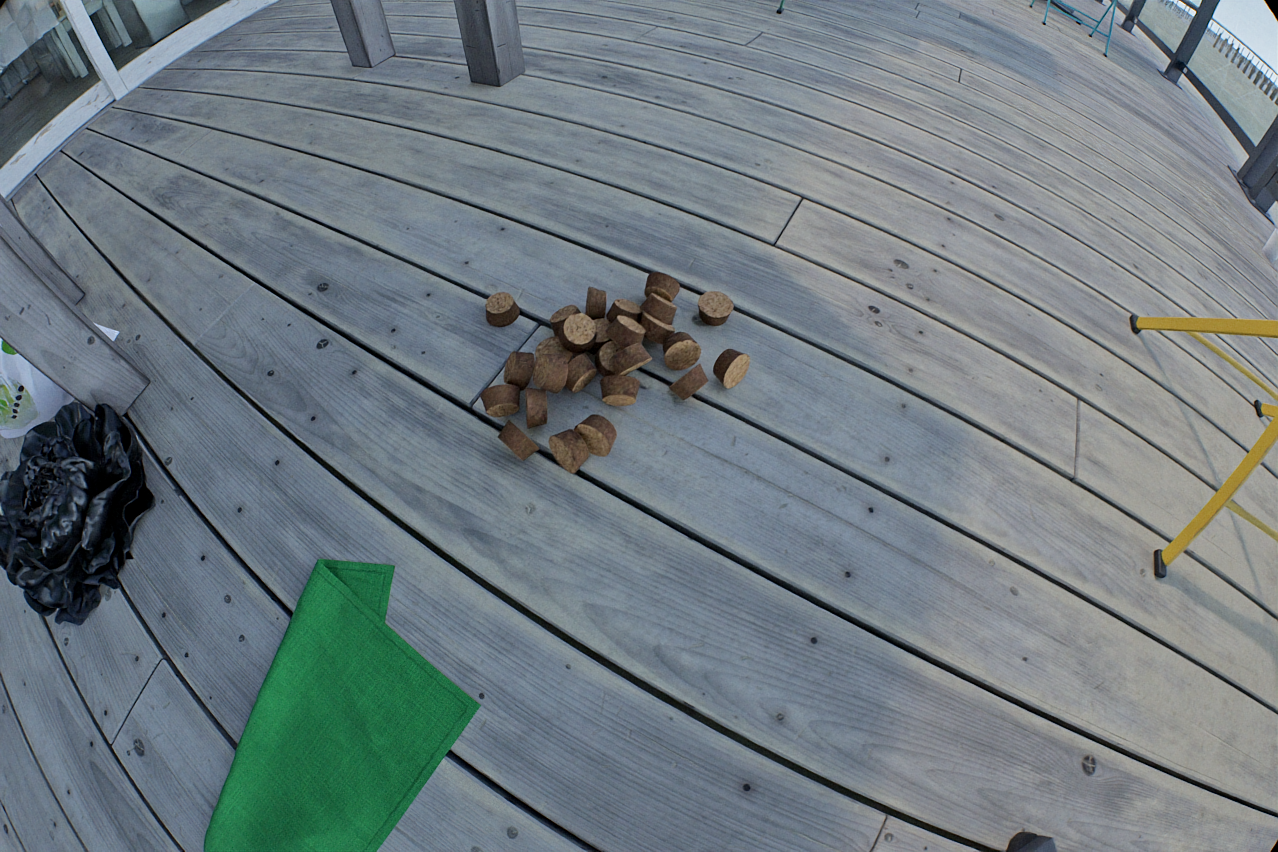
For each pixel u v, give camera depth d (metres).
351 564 0.453
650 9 1.186
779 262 0.656
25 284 0.343
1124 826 0.304
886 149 0.825
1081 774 0.341
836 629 0.429
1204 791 0.298
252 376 0.565
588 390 0.553
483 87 0.928
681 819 0.354
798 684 0.406
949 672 0.425
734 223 0.695
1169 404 0.557
